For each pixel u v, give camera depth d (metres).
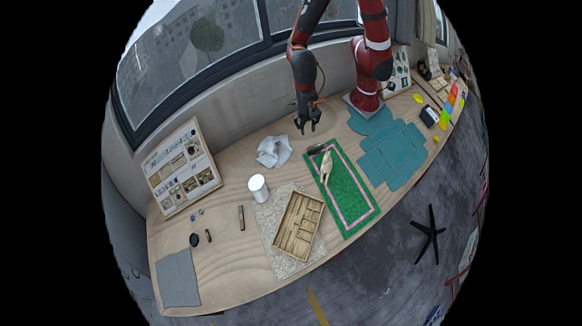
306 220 0.655
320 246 0.601
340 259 1.269
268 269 0.580
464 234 0.959
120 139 0.450
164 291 0.495
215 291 0.535
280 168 0.803
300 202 0.687
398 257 1.169
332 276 1.207
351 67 0.985
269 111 0.937
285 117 0.979
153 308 0.894
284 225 0.654
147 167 0.600
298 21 0.539
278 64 0.773
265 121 0.968
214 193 0.773
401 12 0.586
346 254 1.282
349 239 0.602
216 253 0.621
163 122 0.667
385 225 1.344
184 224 0.698
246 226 0.676
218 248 0.633
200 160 0.716
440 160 1.563
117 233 0.389
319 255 0.584
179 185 0.705
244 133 0.948
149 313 0.778
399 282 1.049
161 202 0.683
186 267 0.582
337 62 0.915
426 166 0.701
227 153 0.894
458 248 0.926
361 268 1.199
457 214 1.146
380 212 0.630
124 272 0.387
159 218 0.722
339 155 0.797
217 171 0.765
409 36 0.706
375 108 0.906
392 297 0.997
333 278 1.197
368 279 1.138
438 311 0.585
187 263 0.593
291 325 1.027
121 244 0.402
